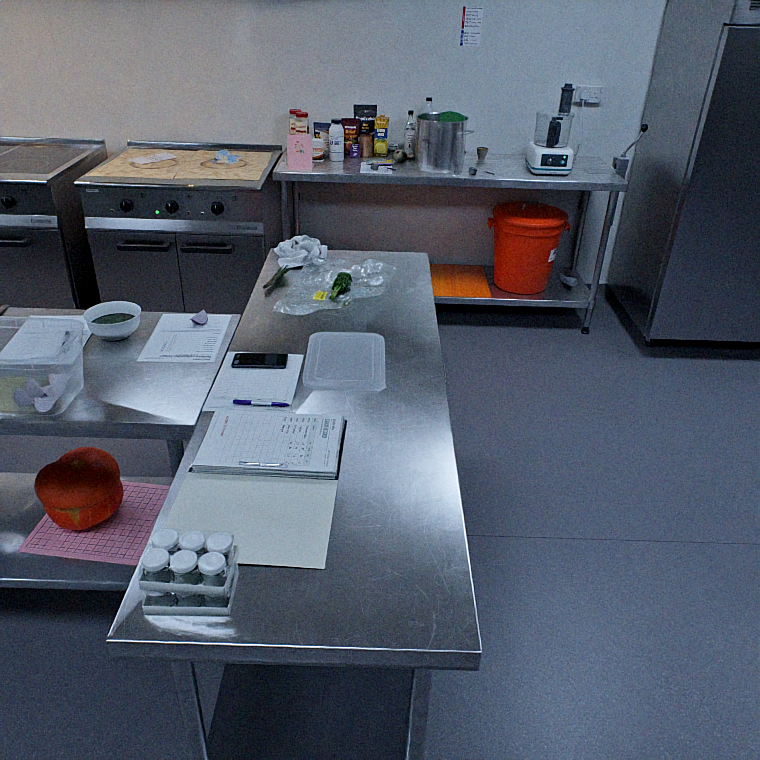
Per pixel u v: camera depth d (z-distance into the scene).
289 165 3.620
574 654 2.166
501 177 3.630
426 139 3.597
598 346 3.964
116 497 2.145
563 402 3.436
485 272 4.327
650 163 3.809
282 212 3.748
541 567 2.479
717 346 4.006
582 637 2.222
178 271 3.591
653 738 1.934
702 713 2.004
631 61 3.847
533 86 3.921
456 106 3.982
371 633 1.122
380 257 2.579
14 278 3.625
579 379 3.636
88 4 3.740
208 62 3.880
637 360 3.833
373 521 1.349
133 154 3.831
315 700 1.675
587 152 4.104
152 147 3.990
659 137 3.696
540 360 3.802
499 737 1.924
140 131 4.078
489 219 3.985
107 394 1.715
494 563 2.489
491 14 3.736
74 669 2.070
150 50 3.853
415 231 4.369
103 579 1.984
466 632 1.129
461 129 3.583
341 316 2.135
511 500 2.788
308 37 3.808
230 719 1.627
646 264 3.822
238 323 2.084
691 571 2.482
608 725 1.964
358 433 1.602
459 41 3.808
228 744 1.574
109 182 3.345
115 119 4.045
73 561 2.040
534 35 3.787
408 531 1.328
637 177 3.997
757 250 3.499
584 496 2.822
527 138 4.067
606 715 1.990
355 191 4.243
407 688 1.710
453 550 1.288
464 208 4.288
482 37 3.796
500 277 4.061
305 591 1.193
